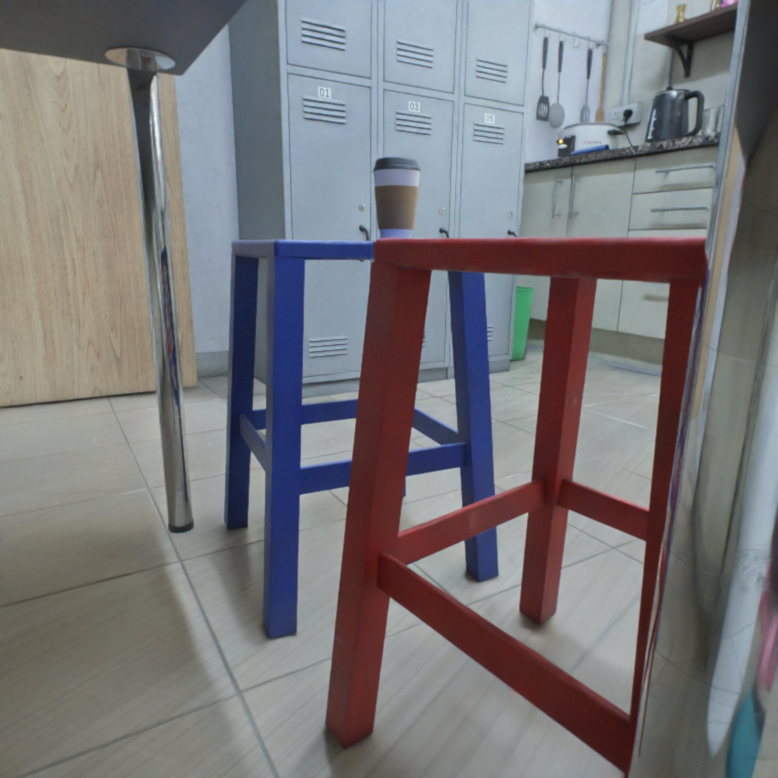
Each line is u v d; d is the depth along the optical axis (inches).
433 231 73.78
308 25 60.29
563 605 30.01
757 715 5.47
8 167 59.73
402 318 17.32
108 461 49.17
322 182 64.78
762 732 5.51
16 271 62.05
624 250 11.29
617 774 20.39
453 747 21.42
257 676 24.84
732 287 4.97
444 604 17.08
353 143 65.66
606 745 13.19
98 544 35.59
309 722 22.48
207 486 44.33
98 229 64.90
